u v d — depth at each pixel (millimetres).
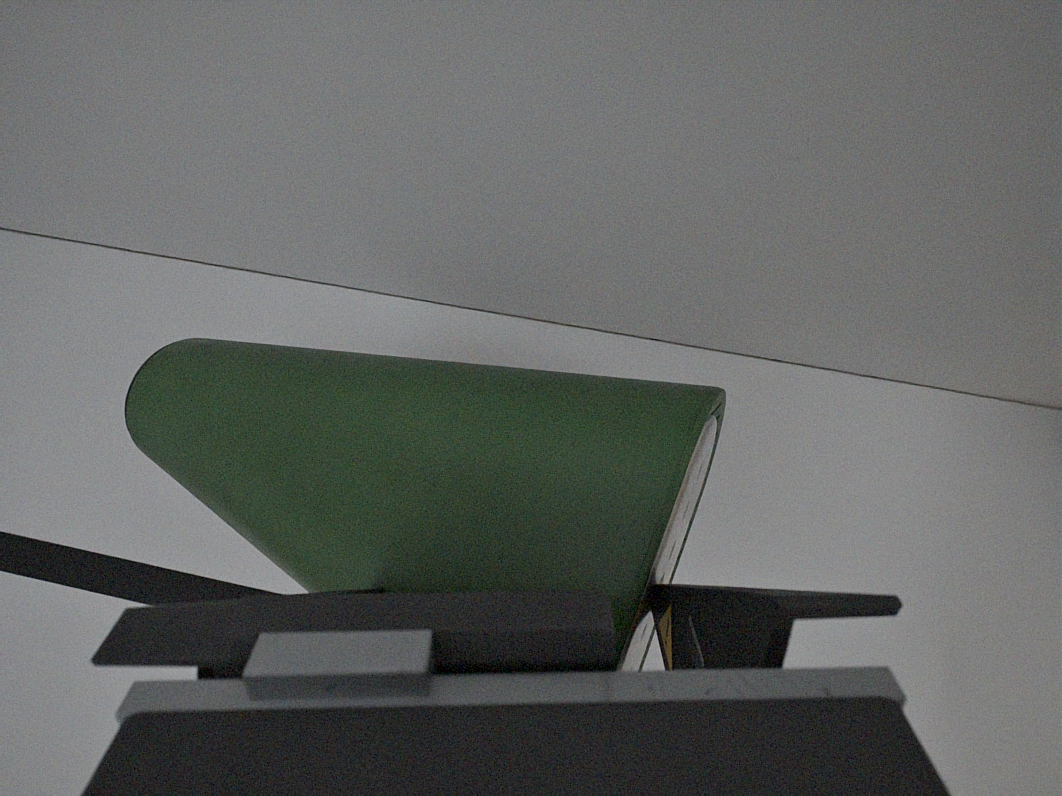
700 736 82
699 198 269
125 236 457
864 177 235
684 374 448
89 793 75
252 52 233
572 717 84
